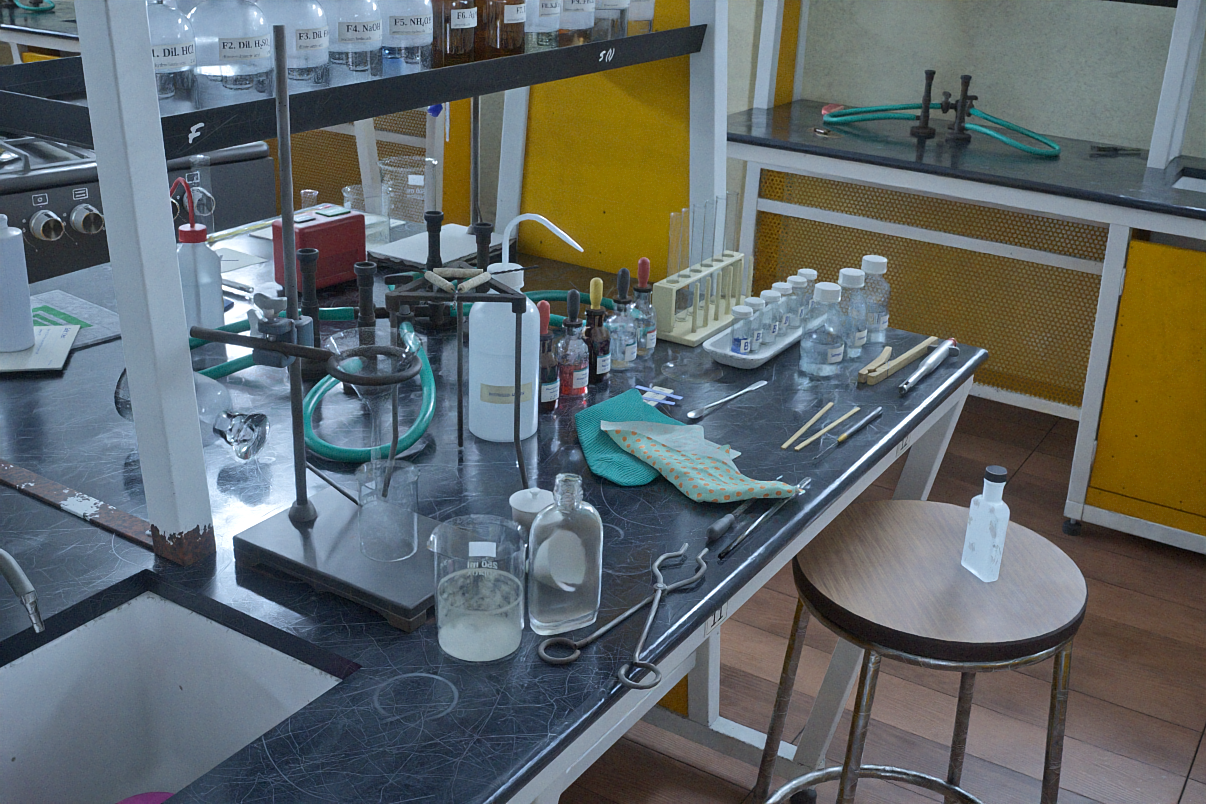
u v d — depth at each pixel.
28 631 1.038
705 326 1.740
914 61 3.584
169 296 1.071
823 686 2.001
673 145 1.866
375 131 4.045
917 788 2.156
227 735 1.131
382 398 1.499
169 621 1.131
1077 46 3.345
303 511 1.170
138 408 1.101
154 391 1.082
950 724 2.322
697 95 1.814
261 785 0.876
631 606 1.107
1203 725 2.341
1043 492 3.208
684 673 2.094
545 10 1.509
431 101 1.336
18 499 1.236
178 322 1.084
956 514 1.620
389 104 1.281
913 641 1.362
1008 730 2.311
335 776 0.889
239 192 2.457
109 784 1.141
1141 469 2.851
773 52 3.293
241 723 1.115
